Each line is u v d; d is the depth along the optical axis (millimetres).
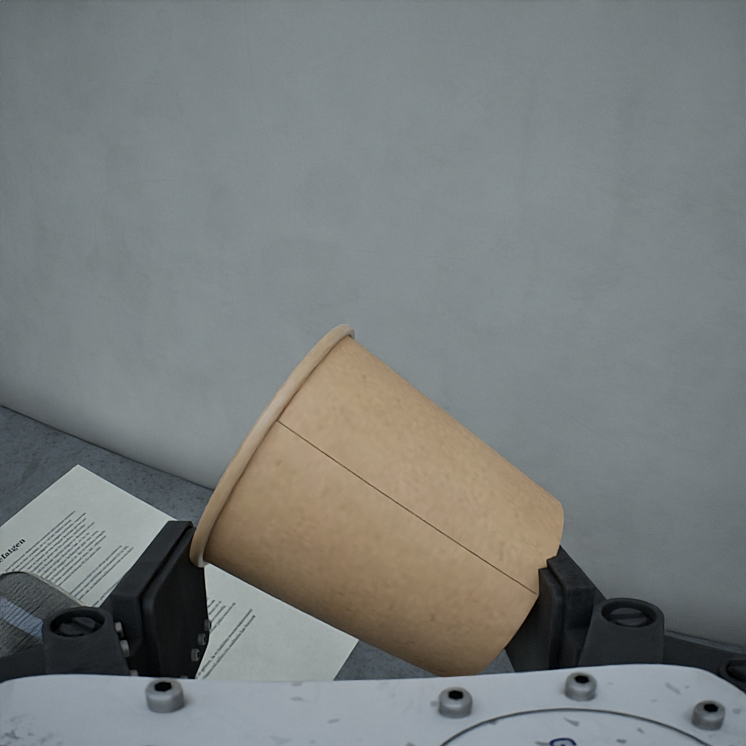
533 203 286
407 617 110
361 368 122
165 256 389
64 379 506
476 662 112
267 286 371
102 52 327
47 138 375
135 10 305
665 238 271
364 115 294
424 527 110
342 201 323
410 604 109
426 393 368
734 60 220
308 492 108
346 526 108
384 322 353
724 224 257
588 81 249
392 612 110
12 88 365
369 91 287
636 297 290
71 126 363
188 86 319
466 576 109
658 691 63
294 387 110
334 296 356
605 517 366
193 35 302
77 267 427
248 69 302
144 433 498
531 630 115
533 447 359
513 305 318
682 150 248
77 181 385
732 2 208
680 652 91
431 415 124
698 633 388
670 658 90
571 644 98
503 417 356
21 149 389
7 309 490
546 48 248
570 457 353
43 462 511
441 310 335
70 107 355
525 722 58
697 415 309
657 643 86
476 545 110
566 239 289
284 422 109
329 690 67
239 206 348
